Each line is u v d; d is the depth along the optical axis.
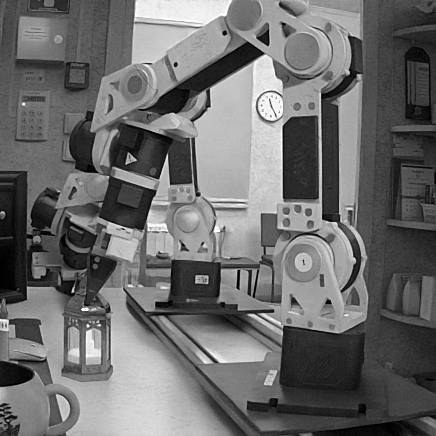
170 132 0.752
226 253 6.009
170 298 1.063
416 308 2.501
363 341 0.629
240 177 5.978
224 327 1.079
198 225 1.080
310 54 0.620
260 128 6.021
